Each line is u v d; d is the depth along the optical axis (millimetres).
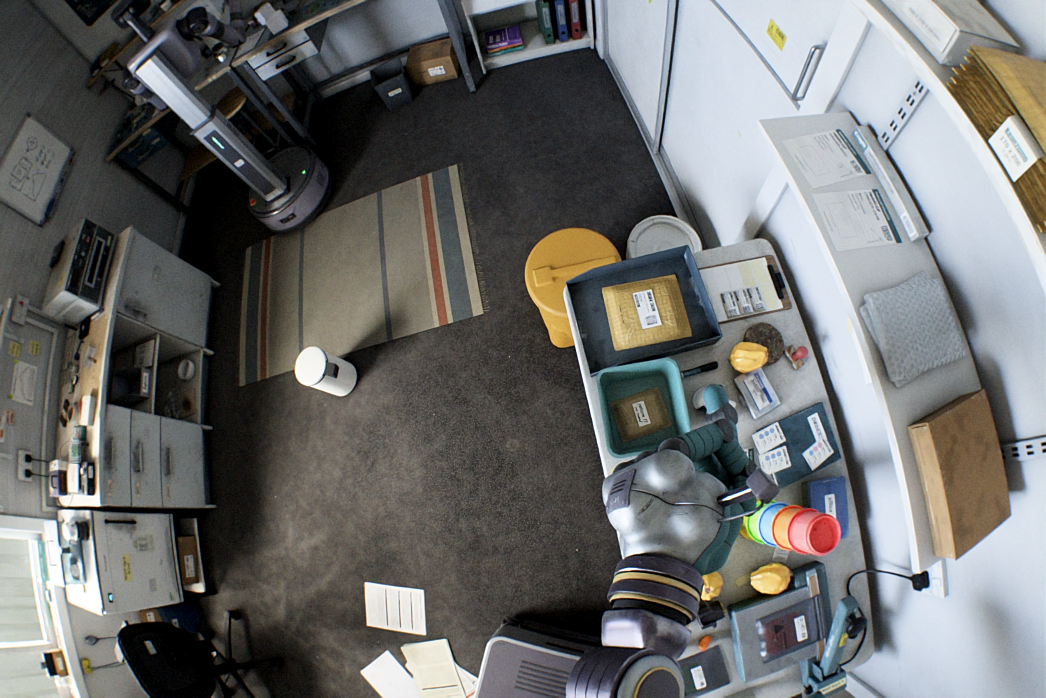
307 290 2127
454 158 2238
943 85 239
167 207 2378
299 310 2097
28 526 927
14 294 1091
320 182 2162
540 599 1524
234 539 1771
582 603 1497
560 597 1516
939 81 242
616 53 2107
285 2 1754
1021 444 343
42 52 1025
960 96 231
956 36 209
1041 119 153
